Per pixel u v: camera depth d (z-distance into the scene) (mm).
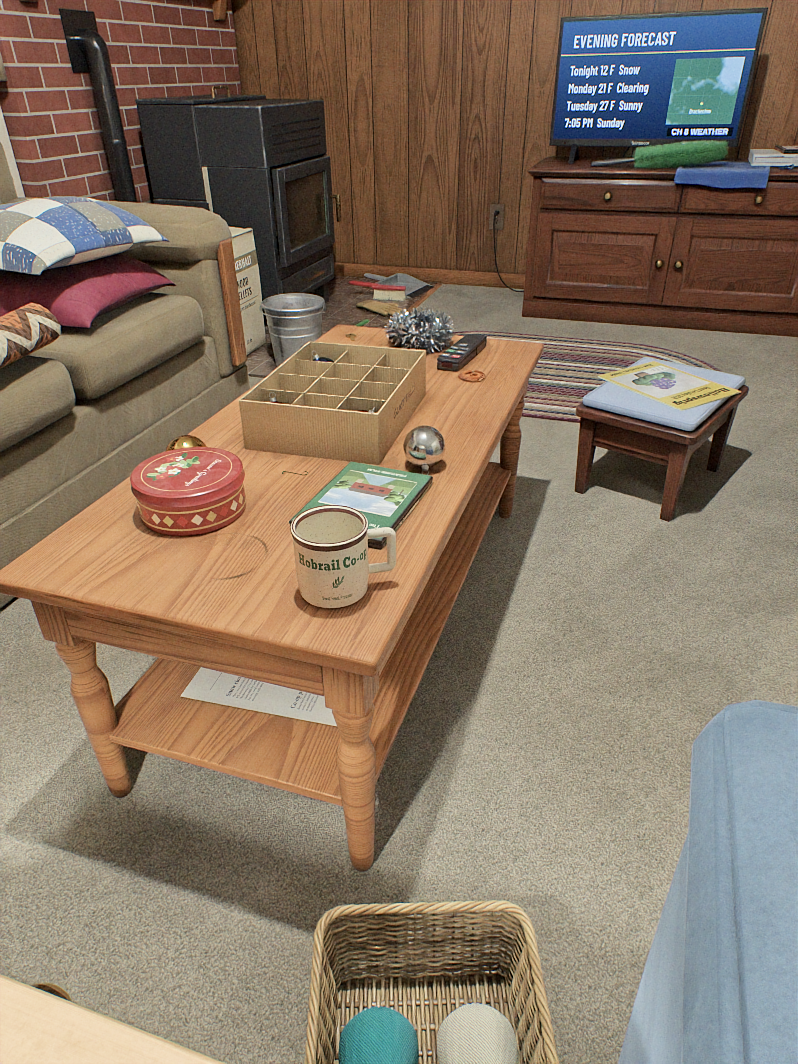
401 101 3472
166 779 1167
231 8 3473
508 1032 791
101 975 919
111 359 1686
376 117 3541
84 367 1632
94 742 1065
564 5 3097
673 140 2953
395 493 1031
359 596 841
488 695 1313
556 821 1094
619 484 1972
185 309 1937
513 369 1494
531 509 1866
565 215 3031
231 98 2945
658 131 2953
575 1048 846
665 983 465
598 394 1808
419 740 1227
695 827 399
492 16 3194
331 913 846
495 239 3648
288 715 1088
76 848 1067
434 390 1402
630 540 1739
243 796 1138
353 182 3728
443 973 906
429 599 1324
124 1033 336
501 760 1190
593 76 2929
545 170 2954
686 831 1079
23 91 2465
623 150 3288
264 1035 860
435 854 1050
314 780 990
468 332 3103
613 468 2051
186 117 2757
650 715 1270
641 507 1868
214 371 2157
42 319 1501
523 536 1759
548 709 1283
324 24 3415
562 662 1384
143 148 3048
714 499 1898
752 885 346
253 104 2757
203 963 928
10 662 1403
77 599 863
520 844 1063
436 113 3450
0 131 2493
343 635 796
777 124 3073
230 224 2915
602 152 3318
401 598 851
